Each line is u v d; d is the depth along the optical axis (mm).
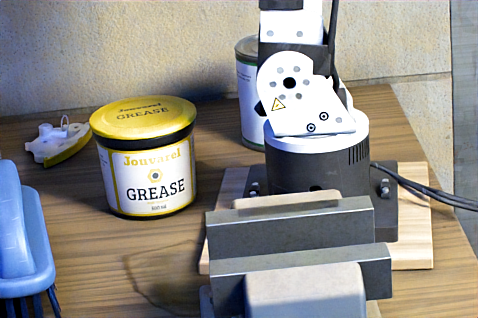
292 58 1059
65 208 1226
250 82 1288
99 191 1256
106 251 1134
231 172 1243
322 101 1073
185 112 1180
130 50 1444
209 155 1317
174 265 1098
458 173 1531
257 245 866
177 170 1174
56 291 1072
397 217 1088
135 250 1132
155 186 1169
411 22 1451
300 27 1053
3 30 1424
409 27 1454
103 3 1420
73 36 1433
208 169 1284
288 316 778
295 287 782
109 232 1169
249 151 1318
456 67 1477
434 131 1507
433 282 1033
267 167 1123
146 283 1073
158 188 1170
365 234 868
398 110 1390
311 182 1090
